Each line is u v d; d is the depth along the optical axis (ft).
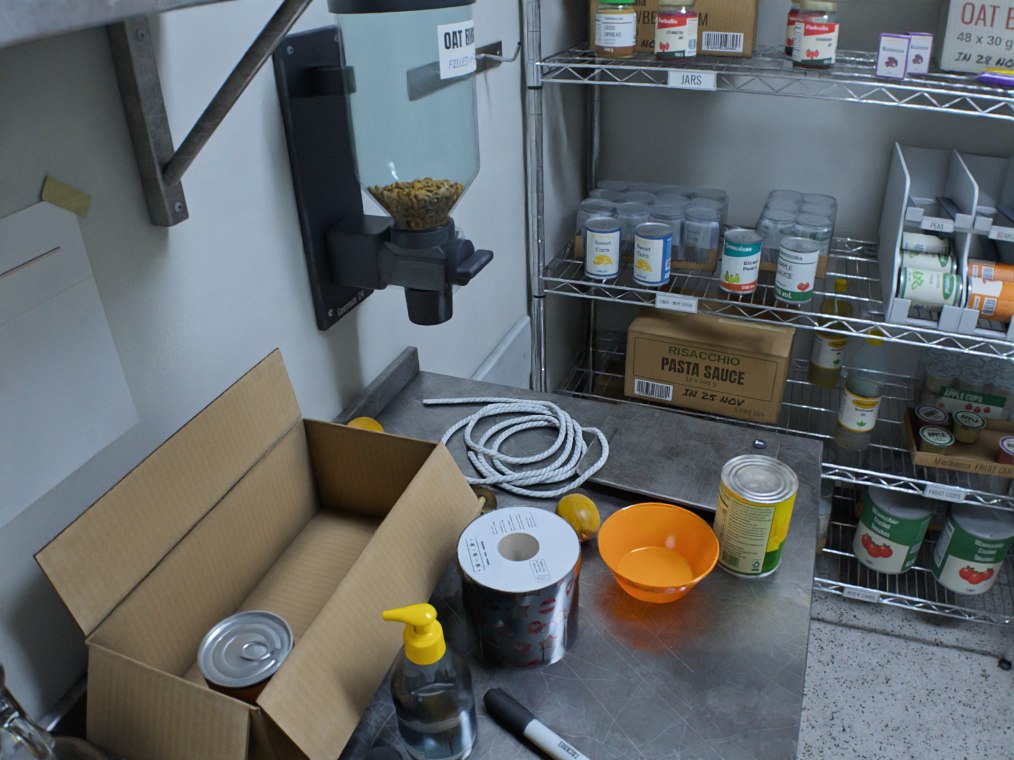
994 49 4.100
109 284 1.977
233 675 1.774
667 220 5.057
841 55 4.985
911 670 5.417
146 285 2.105
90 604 1.805
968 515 5.253
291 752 1.793
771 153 5.589
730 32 4.445
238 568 2.388
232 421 2.302
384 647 2.000
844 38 4.981
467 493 2.512
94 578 1.819
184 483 2.117
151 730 1.724
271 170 2.538
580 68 5.602
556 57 4.687
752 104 5.457
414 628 1.744
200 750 1.678
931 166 5.090
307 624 2.350
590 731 2.012
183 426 2.119
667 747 1.957
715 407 5.590
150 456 1.998
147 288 2.111
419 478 2.324
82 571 1.785
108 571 1.861
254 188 2.473
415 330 3.777
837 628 5.826
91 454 2.002
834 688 5.344
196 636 2.219
